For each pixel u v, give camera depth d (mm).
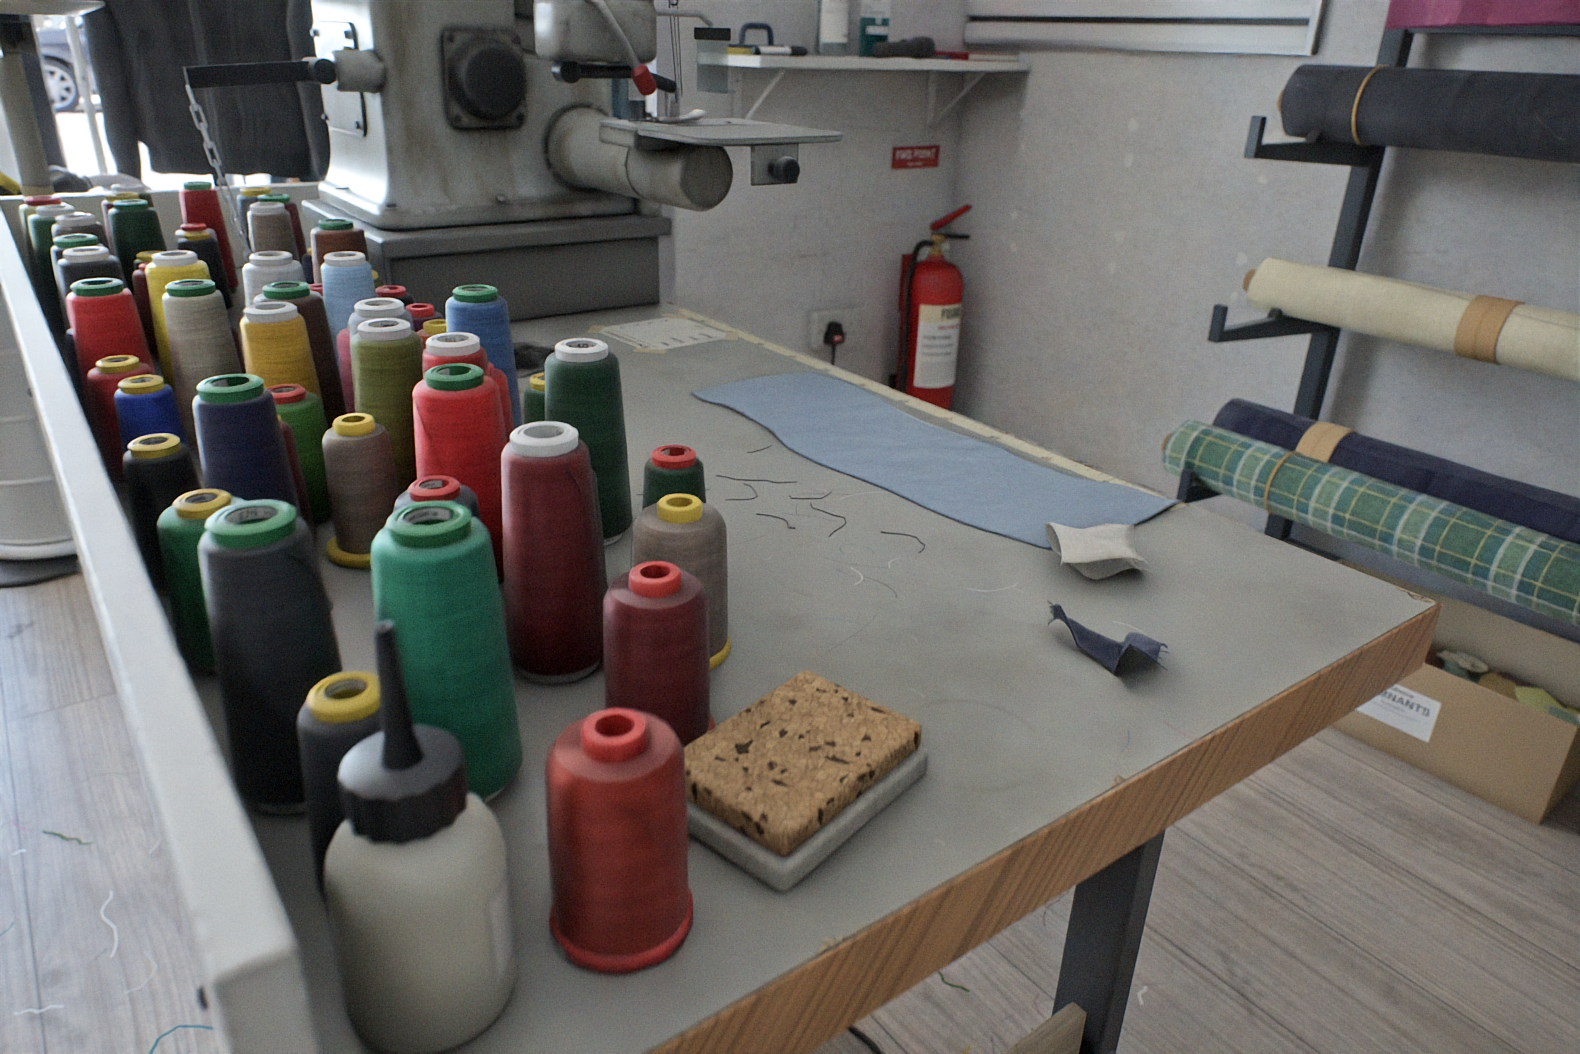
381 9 926
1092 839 419
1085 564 558
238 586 351
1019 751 437
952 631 524
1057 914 1323
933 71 2451
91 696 1683
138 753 346
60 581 2020
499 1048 302
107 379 619
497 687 381
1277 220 1987
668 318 1080
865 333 2612
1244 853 1434
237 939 221
